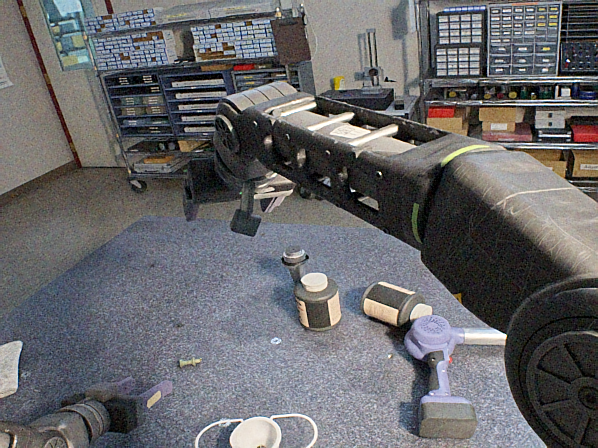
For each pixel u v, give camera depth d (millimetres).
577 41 2777
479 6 2637
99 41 3517
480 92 3065
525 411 191
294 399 855
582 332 164
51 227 3712
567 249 184
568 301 173
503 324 208
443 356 832
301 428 793
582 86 2988
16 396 922
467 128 3131
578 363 166
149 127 3861
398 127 311
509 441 720
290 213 3474
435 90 3238
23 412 880
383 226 283
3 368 989
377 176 260
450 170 224
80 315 1165
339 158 287
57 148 4872
